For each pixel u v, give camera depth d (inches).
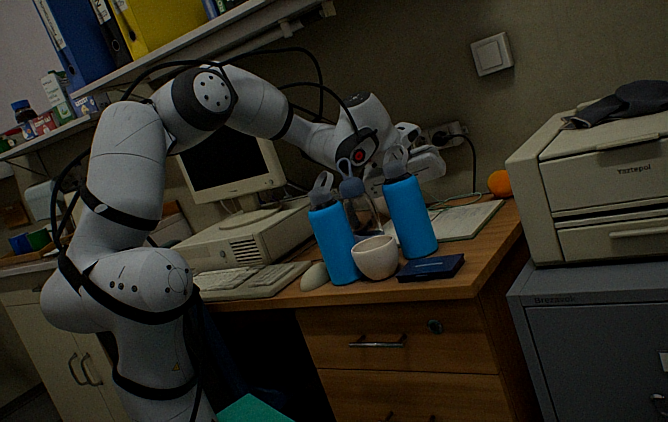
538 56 51.77
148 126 34.31
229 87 36.82
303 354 61.34
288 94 68.07
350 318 44.44
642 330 32.44
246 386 53.09
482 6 52.73
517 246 45.10
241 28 55.62
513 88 53.94
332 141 47.69
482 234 45.04
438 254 43.99
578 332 34.53
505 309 41.42
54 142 97.79
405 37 57.70
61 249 33.46
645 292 31.56
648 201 32.87
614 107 38.27
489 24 52.98
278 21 53.37
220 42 57.66
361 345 42.85
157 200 33.70
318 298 44.38
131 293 29.02
